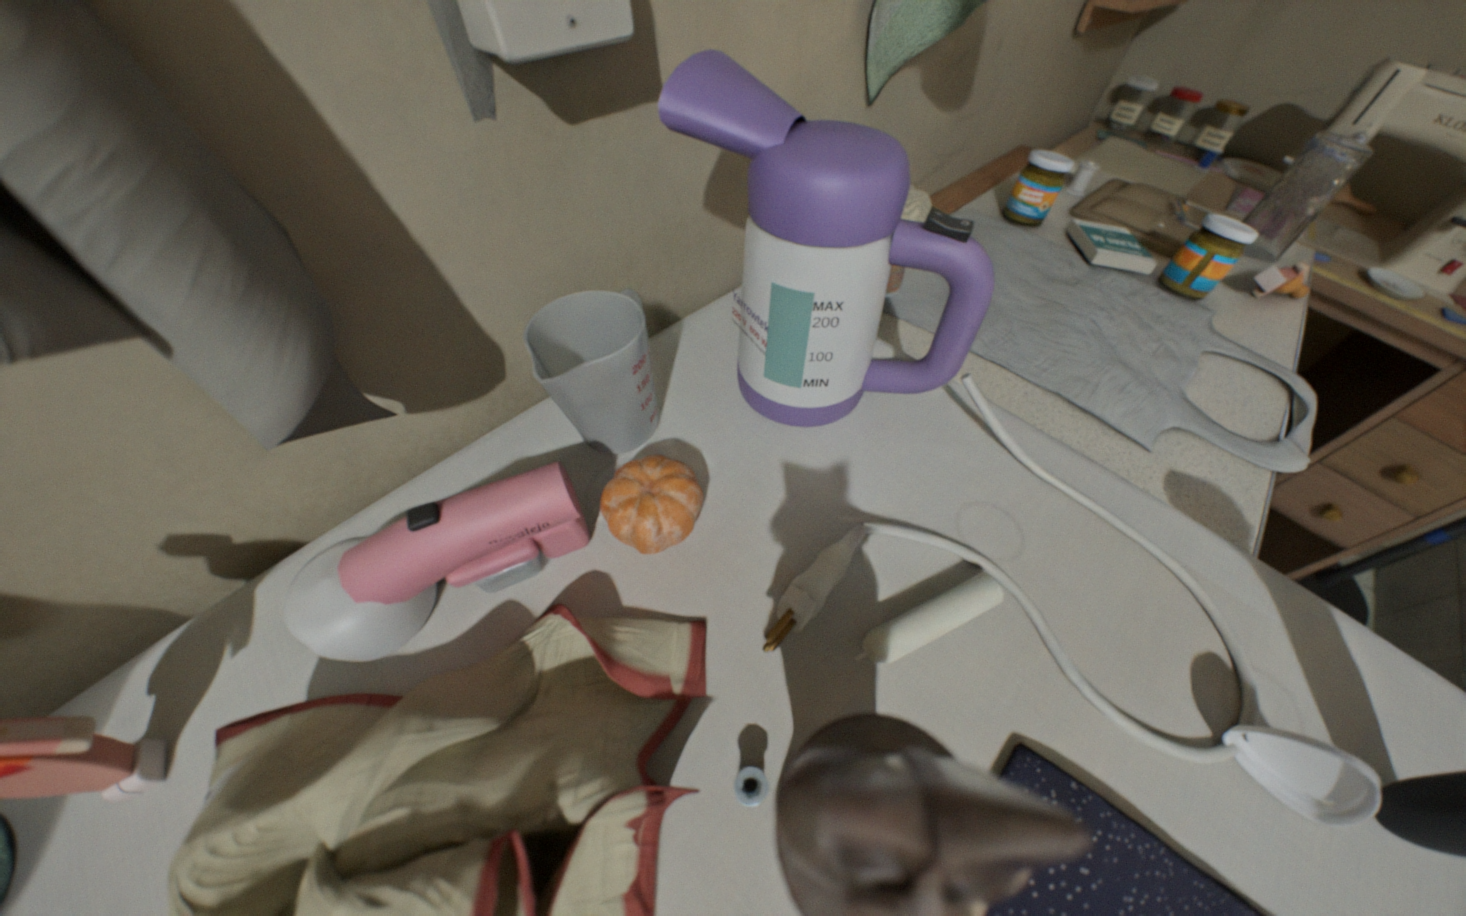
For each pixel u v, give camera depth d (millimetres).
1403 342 617
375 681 220
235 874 139
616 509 239
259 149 171
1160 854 170
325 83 174
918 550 267
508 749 168
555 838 172
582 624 222
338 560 213
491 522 211
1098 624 240
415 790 151
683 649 228
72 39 96
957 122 583
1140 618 242
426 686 179
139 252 117
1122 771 199
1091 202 621
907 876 79
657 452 309
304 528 278
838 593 251
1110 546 269
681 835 186
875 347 377
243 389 153
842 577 241
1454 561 937
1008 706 217
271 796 143
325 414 217
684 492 245
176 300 128
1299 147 832
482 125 225
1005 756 204
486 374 313
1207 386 415
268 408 161
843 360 277
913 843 70
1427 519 703
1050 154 549
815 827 88
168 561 228
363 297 231
